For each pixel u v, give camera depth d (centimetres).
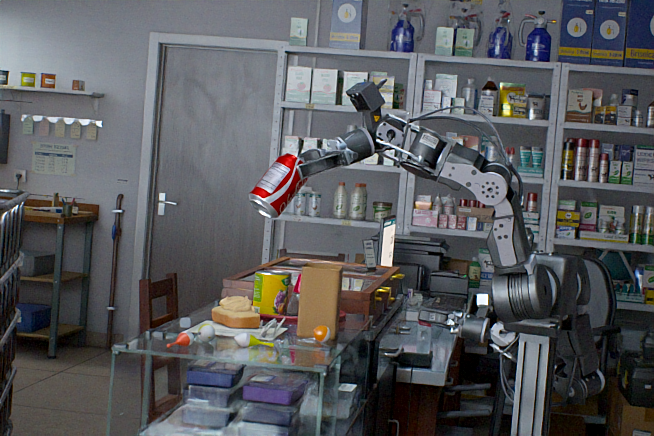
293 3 812.8
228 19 819.2
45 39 837.2
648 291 645.9
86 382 710.9
